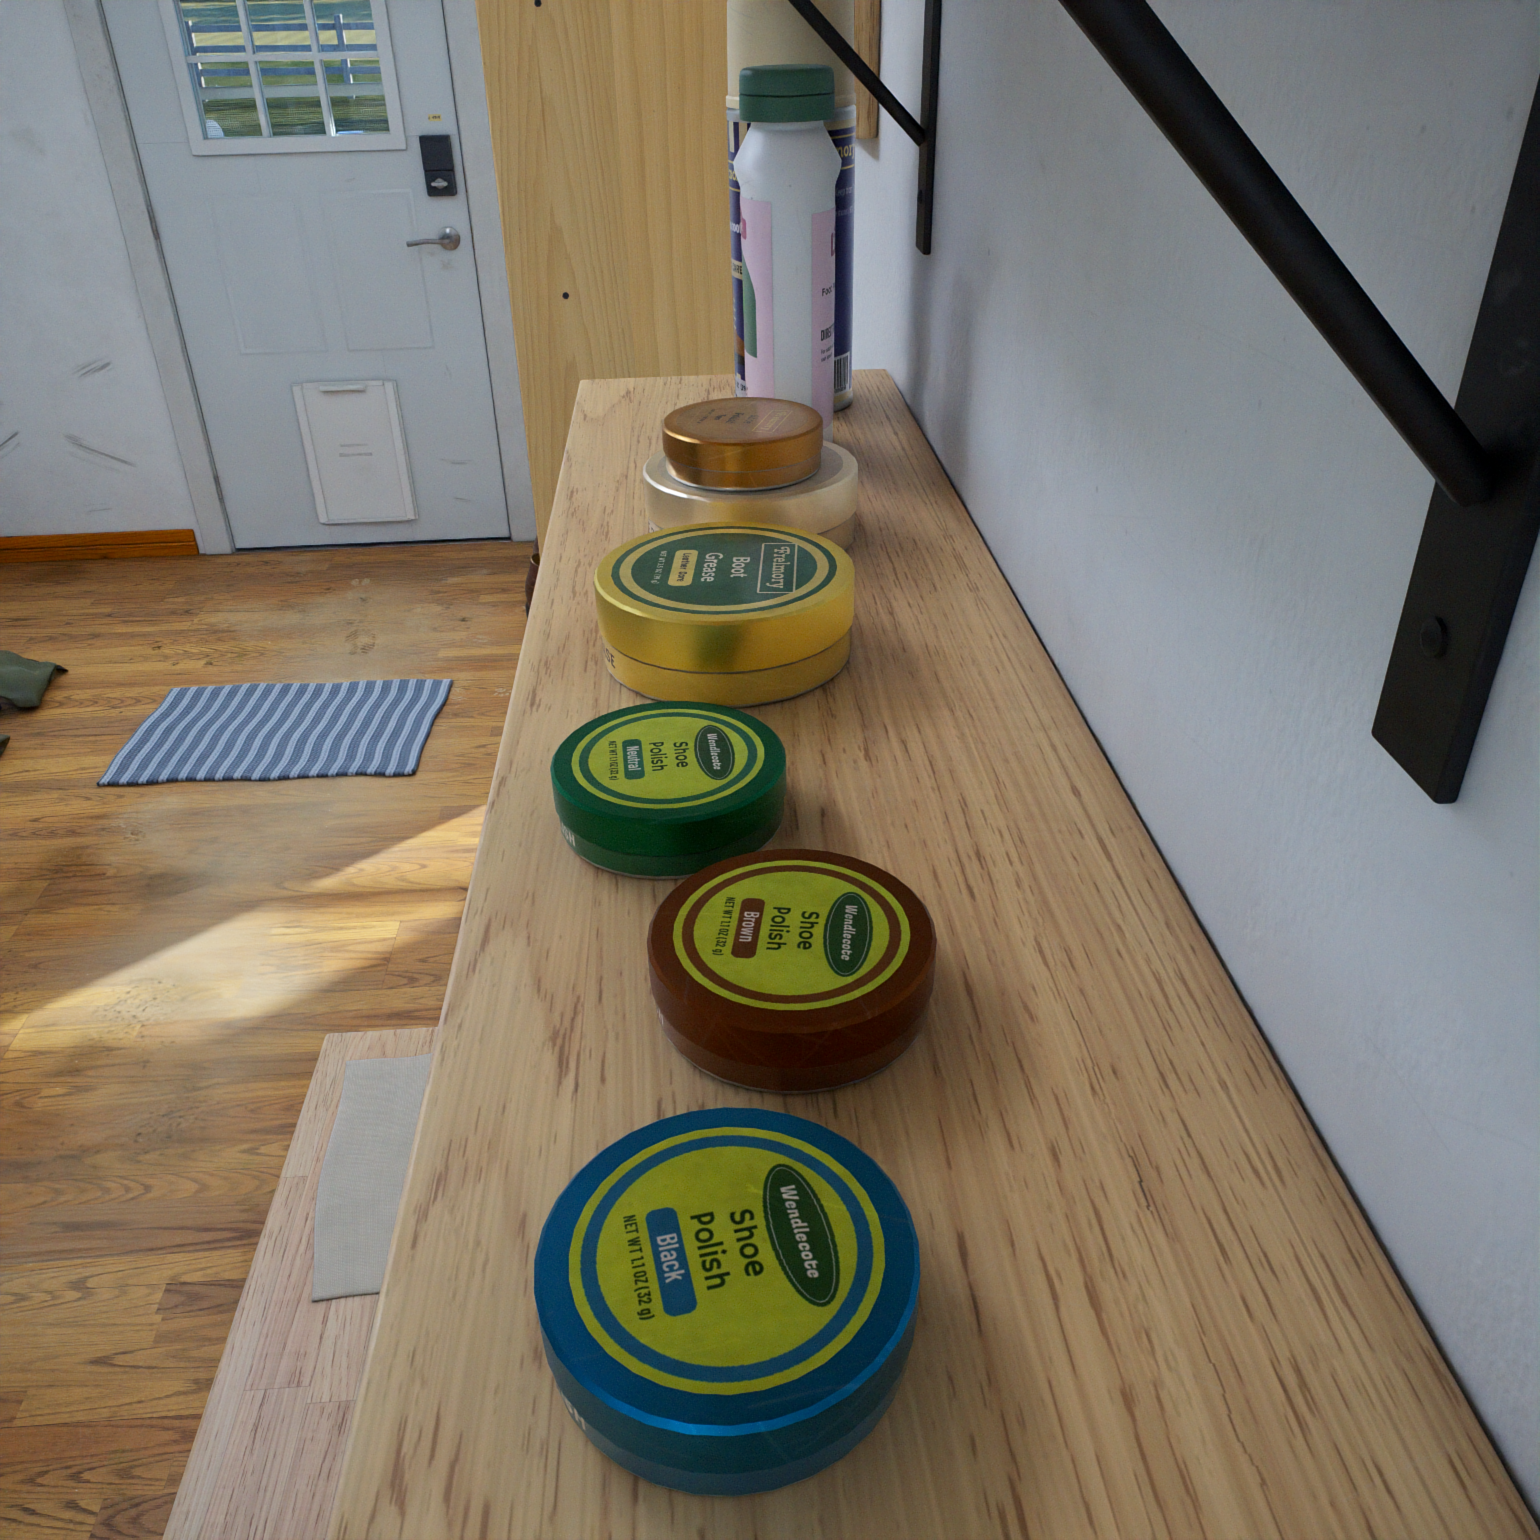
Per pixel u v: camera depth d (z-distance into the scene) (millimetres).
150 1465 1647
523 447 4186
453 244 3868
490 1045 293
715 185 1334
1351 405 243
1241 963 307
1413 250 220
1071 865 348
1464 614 204
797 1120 246
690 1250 221
